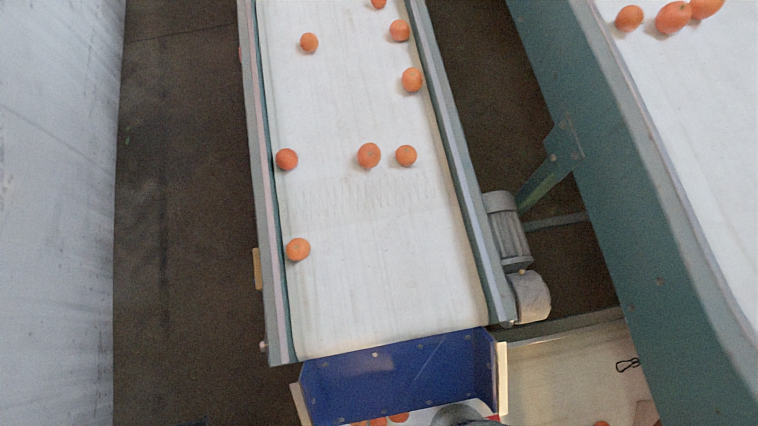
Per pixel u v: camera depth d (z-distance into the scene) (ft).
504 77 7.564
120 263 6.411
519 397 3.845
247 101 3.491
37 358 4.638
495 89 7.477
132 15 8.129
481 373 3.293
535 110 7.326
